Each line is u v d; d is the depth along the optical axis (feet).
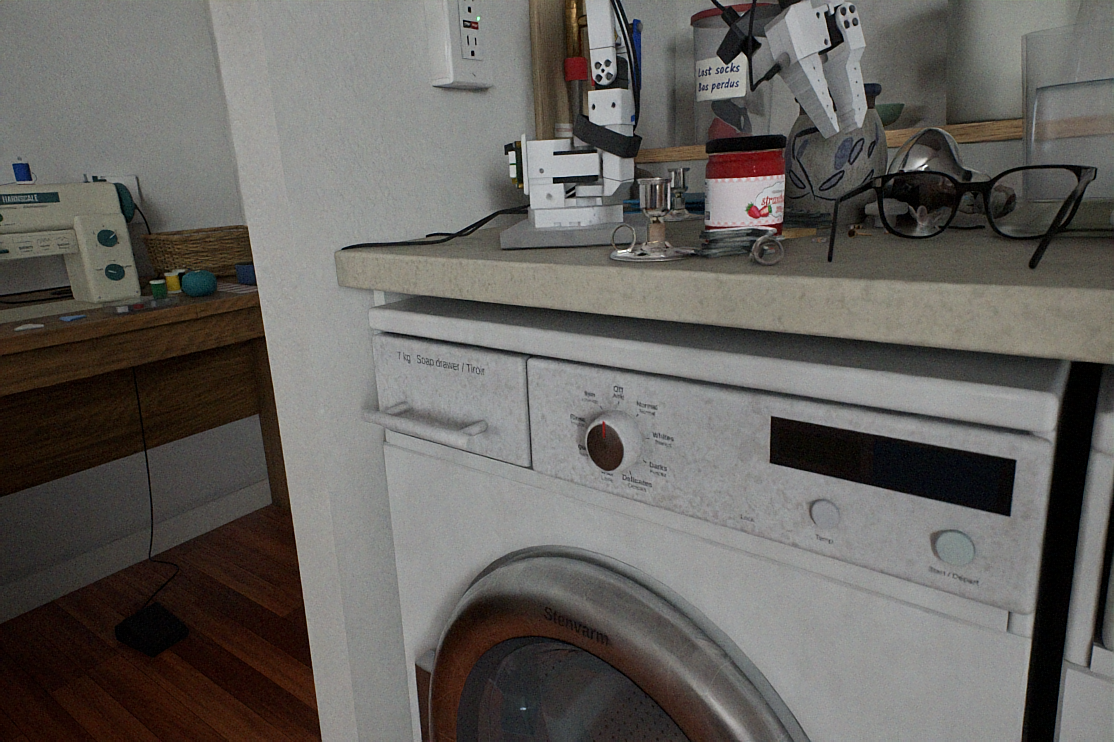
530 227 2.296
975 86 2.906
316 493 2.595
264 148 2.307
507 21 3.002
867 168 2.232
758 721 1.720
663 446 1.796
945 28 3.335
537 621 2.023
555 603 1.974
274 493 7.893
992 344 1.277
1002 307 1.256
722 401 1.665
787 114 3.830
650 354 1.766
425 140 2.716
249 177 2.397
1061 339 1.217
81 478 6.527
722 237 1.810
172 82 6.751
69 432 6.312
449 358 2.220
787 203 2.407
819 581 1.633
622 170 2.251
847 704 1.661
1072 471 2.966
